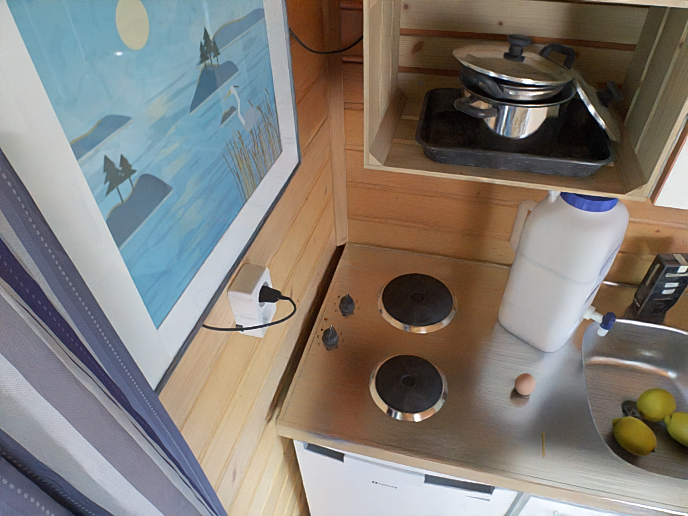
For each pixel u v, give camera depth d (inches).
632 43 33.04
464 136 32.41
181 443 21.02
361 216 51.22
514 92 28.75
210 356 26.82
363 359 41.87
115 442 12.40
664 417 41.11
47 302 10.93
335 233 52.22
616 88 30.49
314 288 47.28
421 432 36.53
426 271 50.08
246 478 35.83
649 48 30.38
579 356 41.34
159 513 15.37
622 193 28.92
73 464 11.70
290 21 30.70
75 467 11.80
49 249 12.07
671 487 32.53
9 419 9.90
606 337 45.82
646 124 29.46
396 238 51.99
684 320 43.94
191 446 26.10
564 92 32.02
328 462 40.62
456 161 31.44
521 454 34.91
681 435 39.42
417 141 31.24
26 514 9.00
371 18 26.31
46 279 12.18
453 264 50.77
